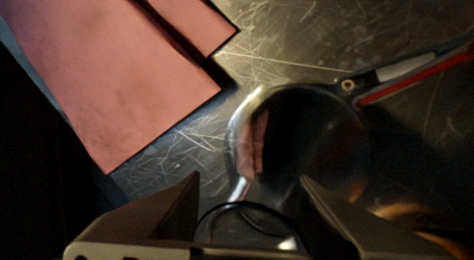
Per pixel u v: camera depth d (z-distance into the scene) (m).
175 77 0.279
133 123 0.309
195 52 0.282
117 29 0.282
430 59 0.231
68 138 1.349
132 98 0.302
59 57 0.310
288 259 0.101
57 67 0.317
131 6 0.273
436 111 0.240
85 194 1.408
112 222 0.122
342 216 0.127
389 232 0.114
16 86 1.106
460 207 0.248
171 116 0.293
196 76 0.275
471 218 0.247
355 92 0.252
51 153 1.264
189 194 0.159
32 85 1.160
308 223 0.157
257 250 0.103
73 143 1.346
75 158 1.358
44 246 1.290
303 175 0.177
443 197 0.250
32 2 0.309
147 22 0.272
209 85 0.274
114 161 0.331
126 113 0.309
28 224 1.212
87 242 0.108
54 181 1.288
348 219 0.124
